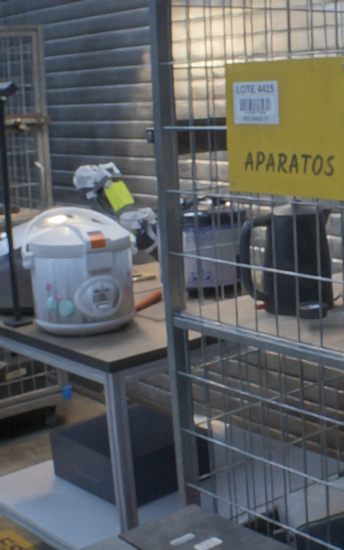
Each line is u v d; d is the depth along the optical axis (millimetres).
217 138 2040
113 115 3857
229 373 3573
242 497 2668
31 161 4411
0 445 3679
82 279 2248
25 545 2831
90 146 4016
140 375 2162
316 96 1573
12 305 2498
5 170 2346
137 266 3197
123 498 2157
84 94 3993
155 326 2384
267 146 1676
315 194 1610
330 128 1562
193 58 3438
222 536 1730
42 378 3854
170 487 2690
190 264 2653
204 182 3500
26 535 2901
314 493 2018
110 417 2135
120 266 2312
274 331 1795
